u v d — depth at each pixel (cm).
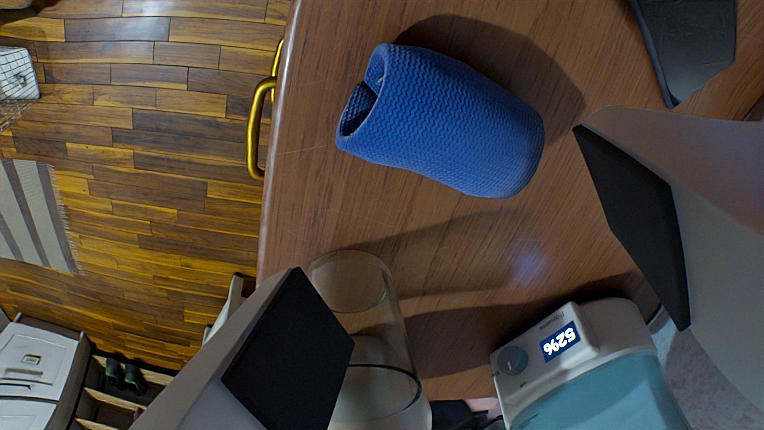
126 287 152.8
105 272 146.7
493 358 34.1
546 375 29.2
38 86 94.0
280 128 21.4
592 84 21.0
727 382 29.1
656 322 41.6
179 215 132.2
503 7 18.2
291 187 23.8
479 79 17.1
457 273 29.6
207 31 96.3
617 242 29.5
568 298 33.3
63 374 147.8
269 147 22.3
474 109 16.7
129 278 149.5
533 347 31.5
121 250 139.8
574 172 24.8
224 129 114.9
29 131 102.7
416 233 26.8
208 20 94.5
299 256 27.2
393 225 26.2
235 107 111.1
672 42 18.0
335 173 23.5
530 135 18.2
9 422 125.8
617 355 27.6
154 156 117.3
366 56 19.4
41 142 106.3
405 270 28.8
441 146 17.2
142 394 190.6
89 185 120.3
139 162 117.9
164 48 97.0
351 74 20.0
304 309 7.3
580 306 32.1
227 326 6.6
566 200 26.2
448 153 17.4
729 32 17.5
